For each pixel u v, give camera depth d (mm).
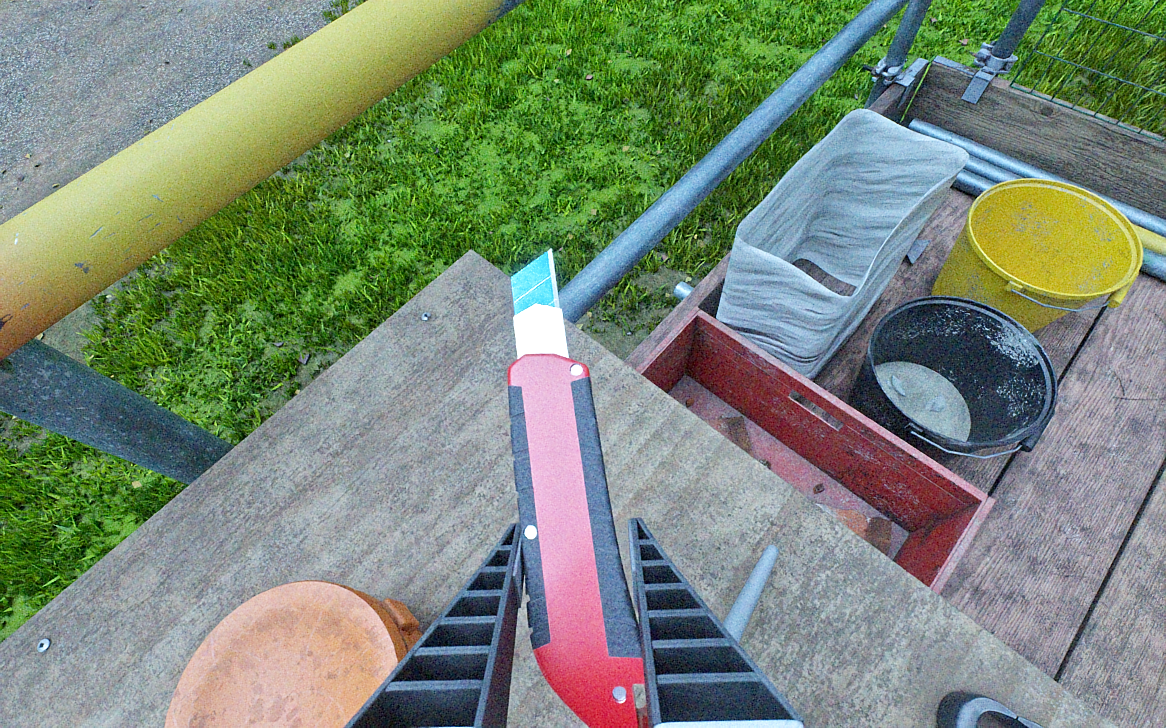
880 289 1231
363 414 425
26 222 271
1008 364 1087
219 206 318
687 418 399
